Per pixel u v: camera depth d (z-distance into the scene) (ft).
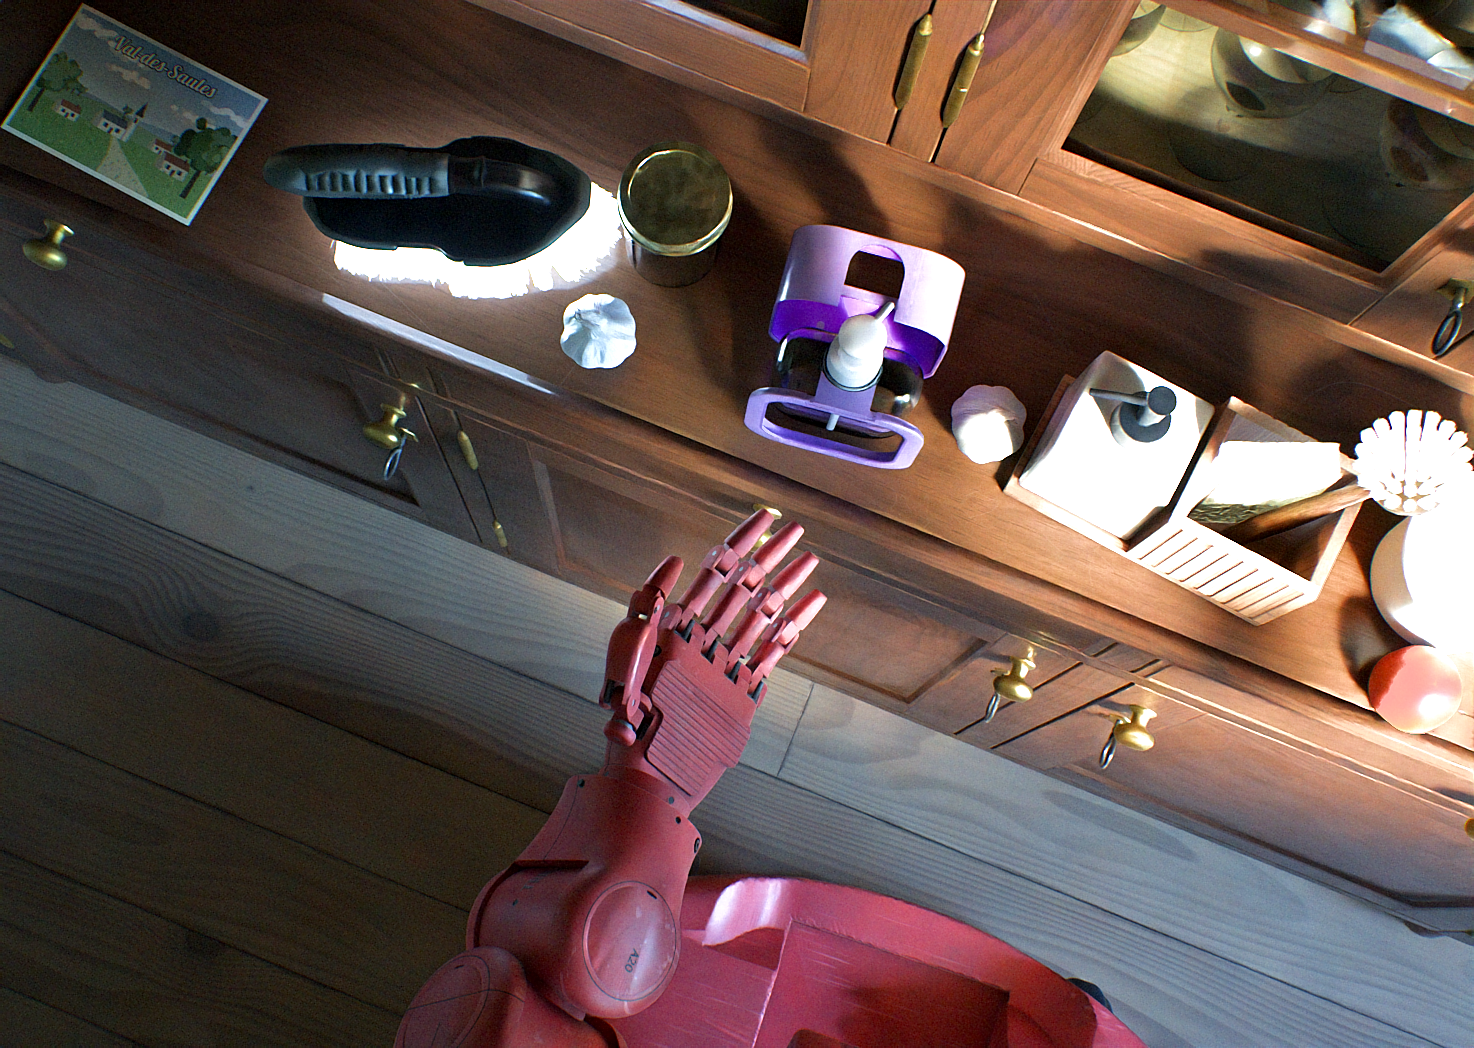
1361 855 5.924
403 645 7.194
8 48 4.307
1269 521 3.981
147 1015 6.888
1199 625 4.154
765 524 3.545
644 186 3.956
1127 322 4.286
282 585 7.221
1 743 7.059
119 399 6.948
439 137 4.307
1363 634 4.165
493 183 3.943
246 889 6.991
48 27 4.321
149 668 7.138
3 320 6.282
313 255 4.239
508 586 7.256
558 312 4.236
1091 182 4.013
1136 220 4.101
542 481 5.336
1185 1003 7.048
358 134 4.300
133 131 4.277
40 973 6.901
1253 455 3.772
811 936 6.075
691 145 3.972
